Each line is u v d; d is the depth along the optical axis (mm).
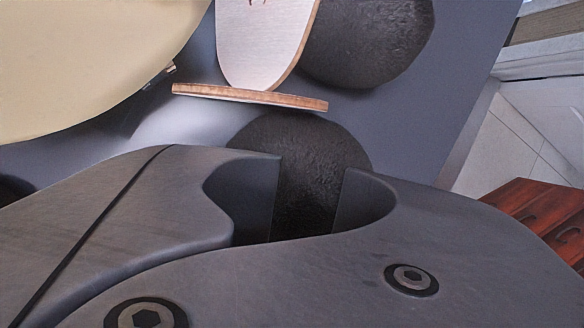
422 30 159
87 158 183
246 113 204
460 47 236
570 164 1329
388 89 225
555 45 847
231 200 69
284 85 207
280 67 152
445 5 229
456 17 233
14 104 79
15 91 74
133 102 186
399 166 234
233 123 202
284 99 133
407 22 146
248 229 81
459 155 1145
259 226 87
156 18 68
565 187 1029
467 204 59
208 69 195
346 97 218
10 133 90
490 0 239
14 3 52
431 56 231
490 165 1194
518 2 247
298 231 147
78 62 73
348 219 84
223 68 171
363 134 224
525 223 930
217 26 173
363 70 163
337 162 151
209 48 193
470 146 1153
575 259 706
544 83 969
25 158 173
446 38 232
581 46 764
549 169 1292
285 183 144
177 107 193
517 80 1185
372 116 224
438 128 239
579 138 1091
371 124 225
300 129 158
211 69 195
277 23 151
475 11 237
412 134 234
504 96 1156
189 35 79
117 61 77
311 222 146
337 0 143
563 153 1273
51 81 76
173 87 146
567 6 867
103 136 184
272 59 154
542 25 935
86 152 182
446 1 229
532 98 1053
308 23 144
